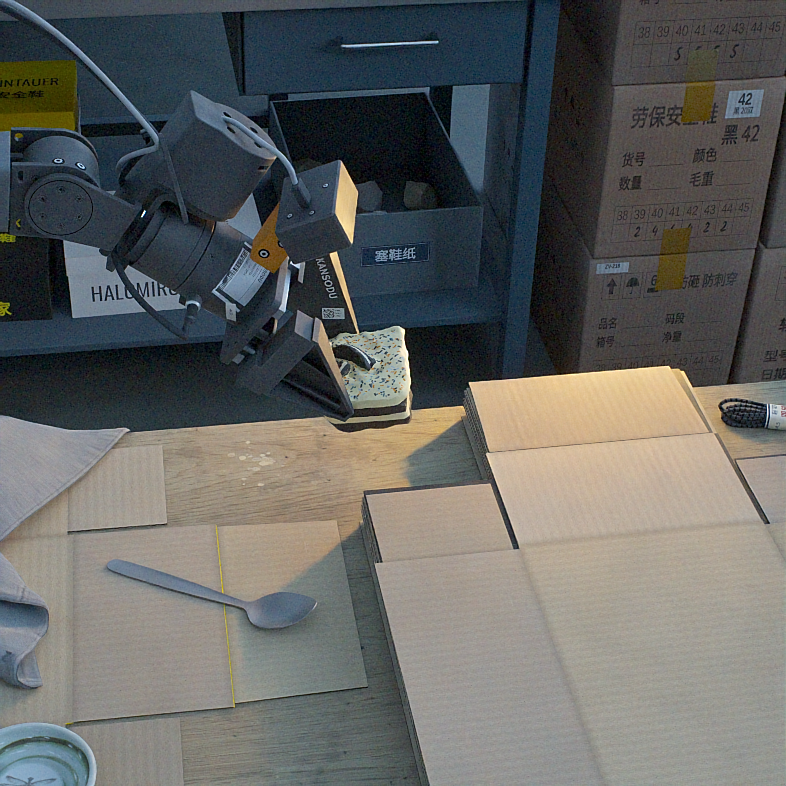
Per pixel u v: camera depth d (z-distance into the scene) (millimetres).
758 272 2705
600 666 1169
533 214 2583
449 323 2720
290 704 1186
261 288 1153
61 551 1308
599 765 1095
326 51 2352
